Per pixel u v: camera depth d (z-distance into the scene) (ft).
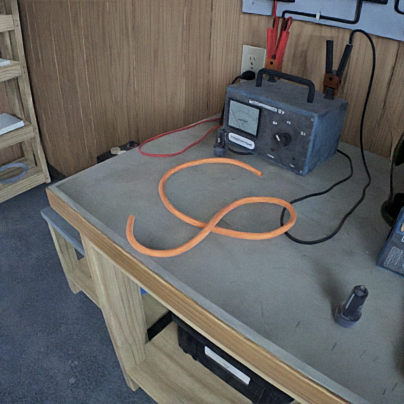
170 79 3.471
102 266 2.185
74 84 4.852
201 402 2.901
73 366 3.598
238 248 1.465
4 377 3.335
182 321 2.938
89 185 1.834
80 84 4.732
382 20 1.858
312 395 0.971
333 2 2.009
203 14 2.824
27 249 5.193
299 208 1.734
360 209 1.749
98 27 3.875
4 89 6.182
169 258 1.396
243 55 2.748
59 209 1.773
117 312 2.540
